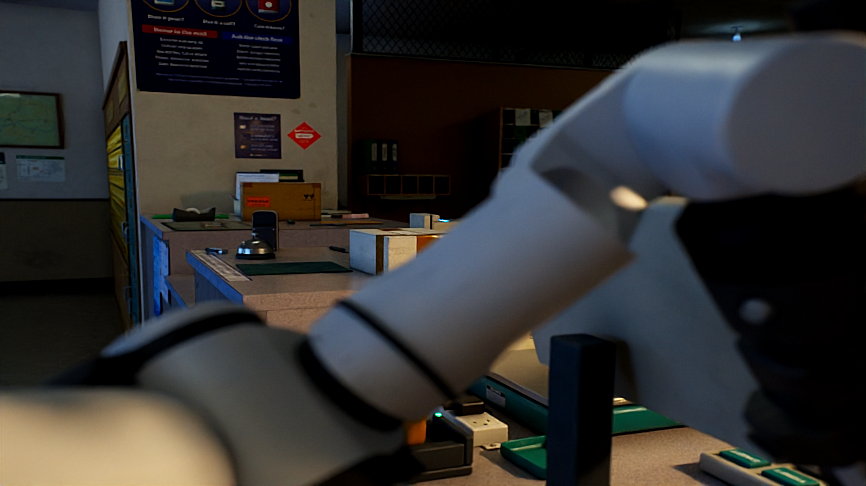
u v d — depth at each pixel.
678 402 0.679
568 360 0.704
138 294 3.735
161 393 0.297
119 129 4.735
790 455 0.369
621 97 0.356
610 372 0.704
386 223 3.077
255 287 1.347
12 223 7.050
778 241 0.309
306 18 3.715
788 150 0.270
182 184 3.616
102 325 5.548
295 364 0.334
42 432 0.227
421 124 5.810
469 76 5.897
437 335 0.315
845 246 0.306
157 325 0.321
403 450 0.349
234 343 0.323
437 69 5.794
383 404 0.322
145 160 3.543
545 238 0.308
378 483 0.297
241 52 3.627
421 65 5.744
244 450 0.293
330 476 0.291
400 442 0.342
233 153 3.680
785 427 0.368
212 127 3.628
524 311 0.318
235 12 3.594
